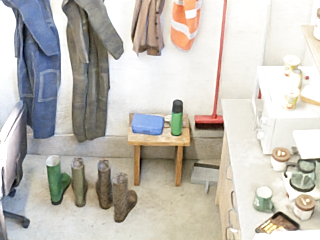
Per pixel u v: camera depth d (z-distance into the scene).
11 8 3.664
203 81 3.965
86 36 3.665
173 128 3.809
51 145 4.199
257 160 2.980
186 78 3.952
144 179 4.065
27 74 3.908
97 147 4.207
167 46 3.832
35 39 3.626
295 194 2.710
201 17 3.732
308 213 2.586
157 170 4.151
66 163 4.177
